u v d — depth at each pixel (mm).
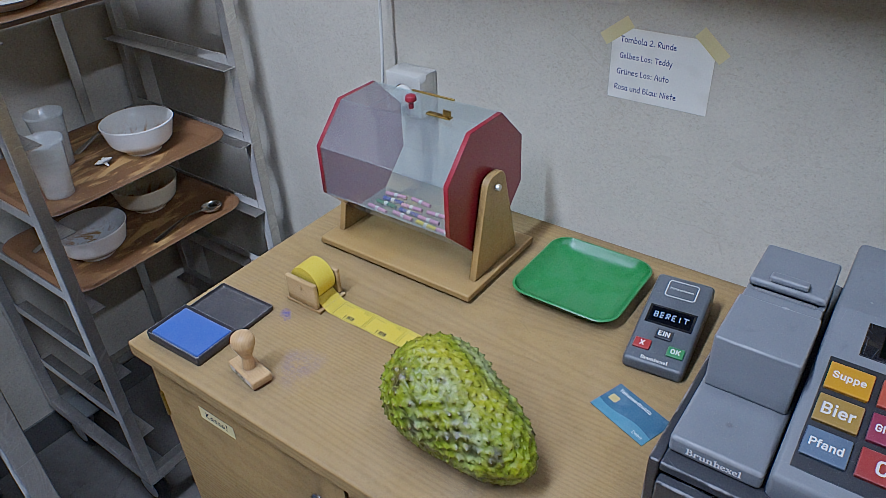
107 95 1688
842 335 712
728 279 1094
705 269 1109
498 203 1060
